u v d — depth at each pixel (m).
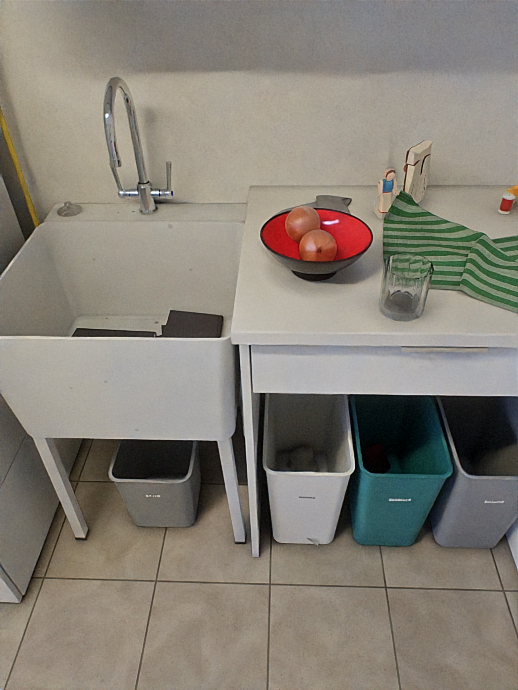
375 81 1.246
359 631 1.408
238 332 0.953
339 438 1.566
